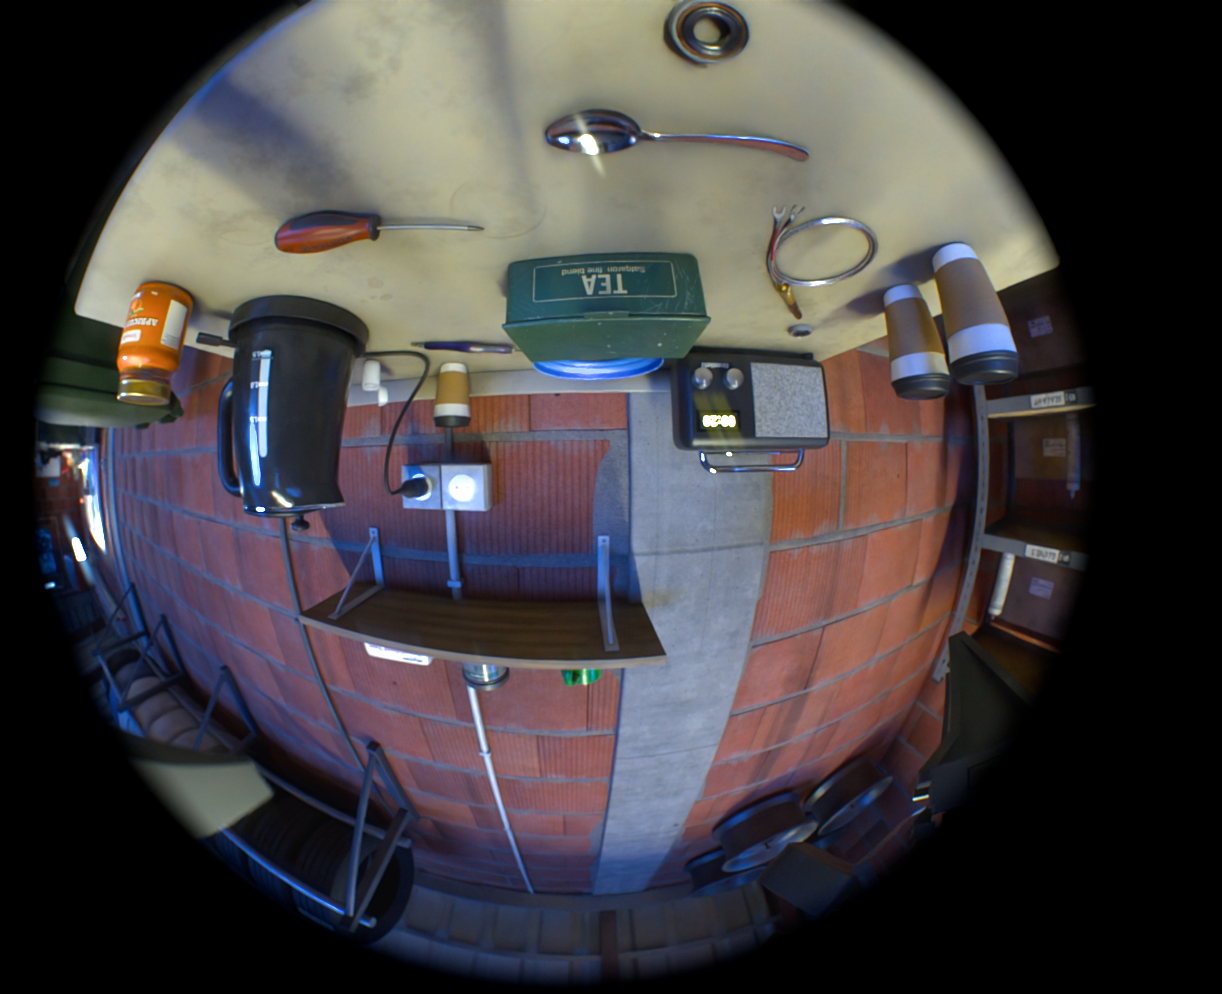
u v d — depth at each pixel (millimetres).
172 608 648
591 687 584
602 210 160
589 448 586
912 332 149
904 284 149
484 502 536
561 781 585
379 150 90
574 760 584
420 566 595
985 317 66
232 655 625
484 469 539
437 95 67
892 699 544
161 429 642
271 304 187
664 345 255
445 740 595
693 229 170
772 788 560
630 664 381
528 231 182
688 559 557
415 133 86
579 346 263
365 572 598
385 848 358
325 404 258
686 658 556
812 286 200
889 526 560
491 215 162
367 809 610
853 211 105
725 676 553
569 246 201
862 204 95
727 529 555
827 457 568
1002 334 57
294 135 58
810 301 235
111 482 672
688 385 400
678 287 200
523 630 468
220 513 620
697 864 515
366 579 598
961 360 95
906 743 448
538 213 163
